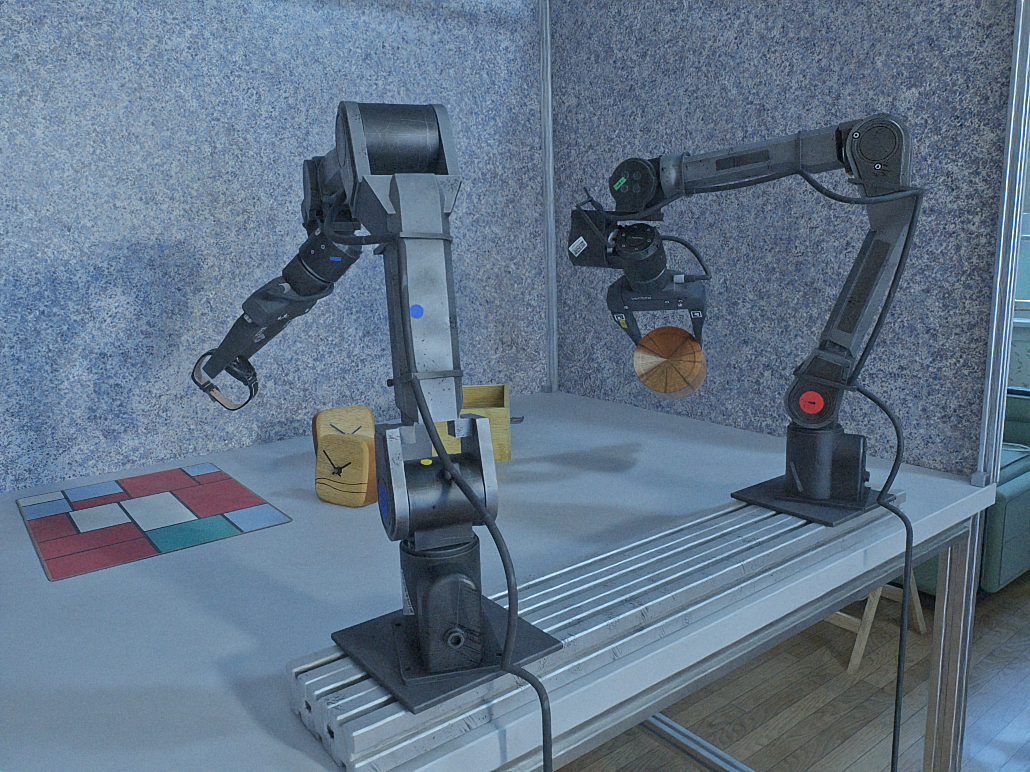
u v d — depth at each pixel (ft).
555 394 5.974
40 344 3.991
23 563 3.062
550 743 1.833
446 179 1.937
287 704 2.067
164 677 2.217
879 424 4.053
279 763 1.834
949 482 3.659
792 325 4.378
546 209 5.841
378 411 5.230
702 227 4.779
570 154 5.623
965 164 3.553
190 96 4.266
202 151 4.341
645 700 2.348
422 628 1.888
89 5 3.926
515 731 1.964
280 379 4.788
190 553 3.107
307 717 1.945
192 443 4.518
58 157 3.931
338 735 1.785
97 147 4.029
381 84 4.934
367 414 4.283
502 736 1.939
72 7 3.883
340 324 4.980
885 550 3.049
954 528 3.505
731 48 4.441
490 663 1.921
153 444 4.388
